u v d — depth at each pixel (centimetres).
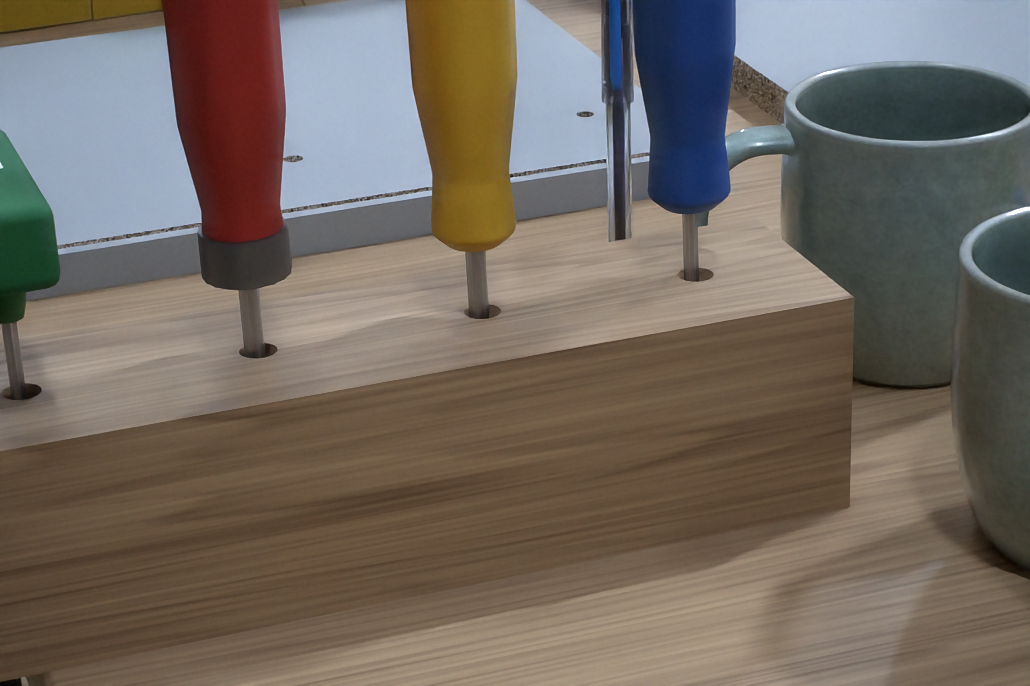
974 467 75.9
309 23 122.4
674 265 80.7
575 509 77.5
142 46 120.0
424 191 102.2
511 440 75.9
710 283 79.3
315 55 118.0
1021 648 73.0
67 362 75.6
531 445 76.2
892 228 84.8
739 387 77.8
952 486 81.9
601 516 77.9
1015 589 76.0
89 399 73.3
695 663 72.9
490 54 73.5
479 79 73.7
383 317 77.8
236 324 77.7
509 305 78.3
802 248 87.3
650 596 76.3
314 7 124.7
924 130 91.7
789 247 81.7
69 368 75.3
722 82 76.7
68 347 76.6
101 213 101.2
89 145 108.2
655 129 77.6
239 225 73.3
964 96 90.6
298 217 100.2
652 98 77.1
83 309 96.8
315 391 73.3
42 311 96.8
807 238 86.9
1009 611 74.9
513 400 75.4
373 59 117.2
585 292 79.0
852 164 84.6
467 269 77.3
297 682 72.7
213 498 73.3
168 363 75.4
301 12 124.0
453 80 73.5
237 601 74.8
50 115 111.8
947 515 80.2
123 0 129.4
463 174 75.1
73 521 72.1
